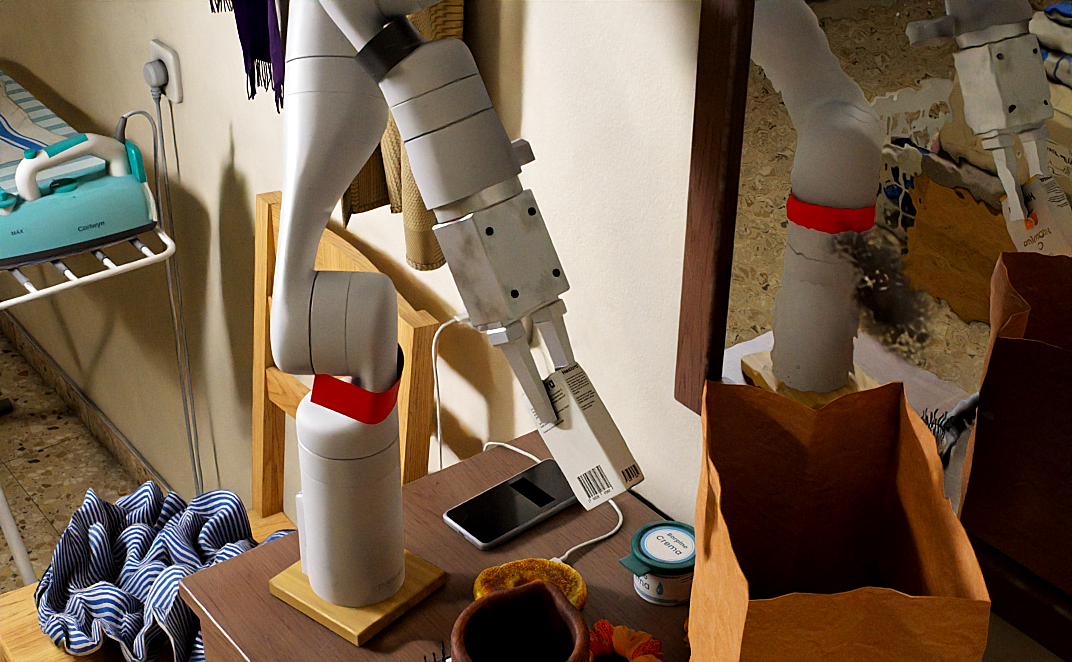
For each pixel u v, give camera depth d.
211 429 2.681
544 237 1.154
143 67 2.328
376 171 1.747
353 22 1.099
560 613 1.243
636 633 1.442
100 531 2.028
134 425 3.024
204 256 2.460
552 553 1.574
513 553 1.574
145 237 2.649
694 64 1.388
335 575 1.461
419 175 1.130
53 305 3.214
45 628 1.985
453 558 1.566
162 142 2.386
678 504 1.623
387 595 1.487
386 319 1.331
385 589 1.481
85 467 3.135
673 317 1.529
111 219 2.094
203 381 2.639
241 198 2.275
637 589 1.519
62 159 2.055
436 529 1.605
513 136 1.655
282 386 2.124
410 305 1.959
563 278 1.160
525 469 1.695
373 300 1.326
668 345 1.550
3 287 3.487
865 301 1.282
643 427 1.630
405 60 1.105
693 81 1.396
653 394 1.597
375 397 1.350
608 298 1.608
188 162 2.394
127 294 2.815
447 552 1.574
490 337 1.154
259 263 2.087
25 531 2.958
